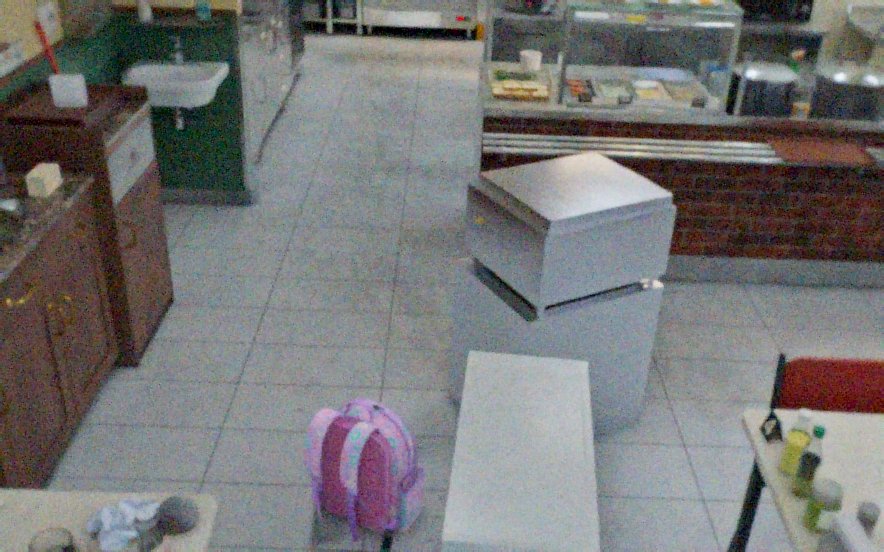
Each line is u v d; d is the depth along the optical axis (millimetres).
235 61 4864
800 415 2162
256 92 5569
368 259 4738
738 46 6516
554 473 2176
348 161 5944
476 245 3319
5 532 1966
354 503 3001
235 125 5043
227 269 4585
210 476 3229
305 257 4731
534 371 2553
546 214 2956
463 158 6068
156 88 4534
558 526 2020
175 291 4372
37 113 3444
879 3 6387
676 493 3241
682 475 3328
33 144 3318
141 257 3781
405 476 2947
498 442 2271
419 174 5792
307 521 3052
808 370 2552
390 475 2890
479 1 8622
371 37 8838
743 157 4022
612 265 3115
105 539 1951
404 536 3007
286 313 4230
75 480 3185
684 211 4437
